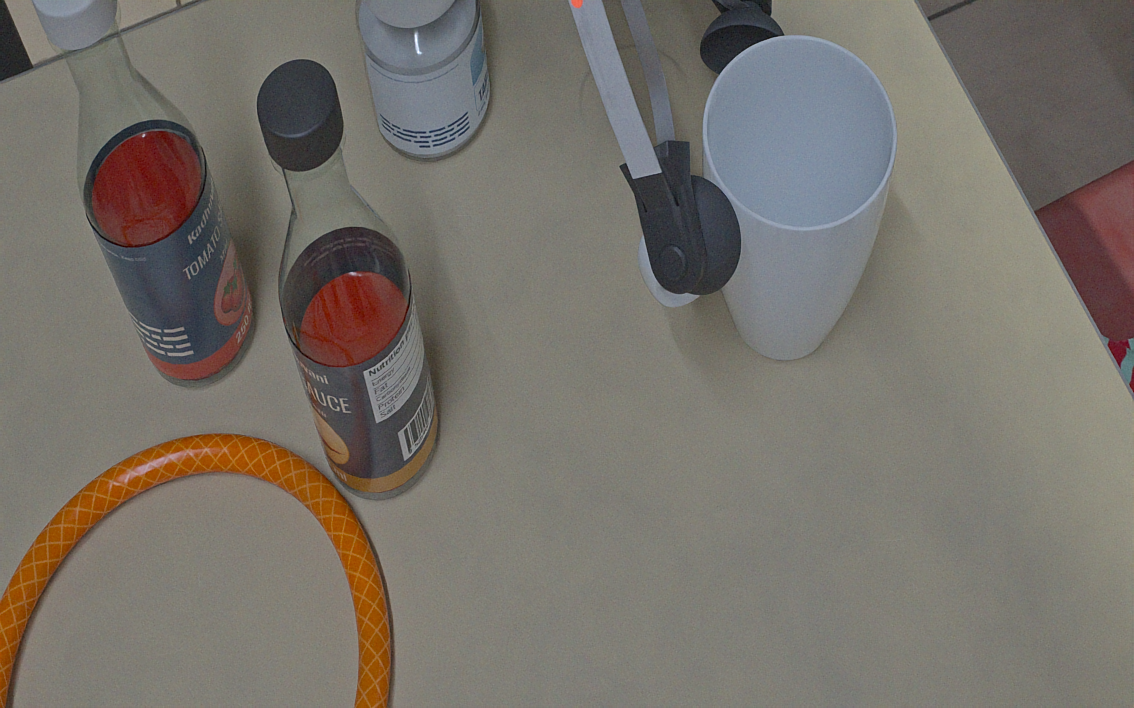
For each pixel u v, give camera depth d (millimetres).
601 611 623
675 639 615
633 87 748
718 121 629
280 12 785
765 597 621
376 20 703
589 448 658
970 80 1700
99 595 641
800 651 610
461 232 714
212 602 636
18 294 714
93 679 624
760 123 652
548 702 607
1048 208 1048
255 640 627
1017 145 1655
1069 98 1680
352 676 617
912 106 731
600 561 633
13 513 661
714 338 679
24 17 1836
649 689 606
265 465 649
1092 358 662
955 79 737
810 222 681
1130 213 1039
